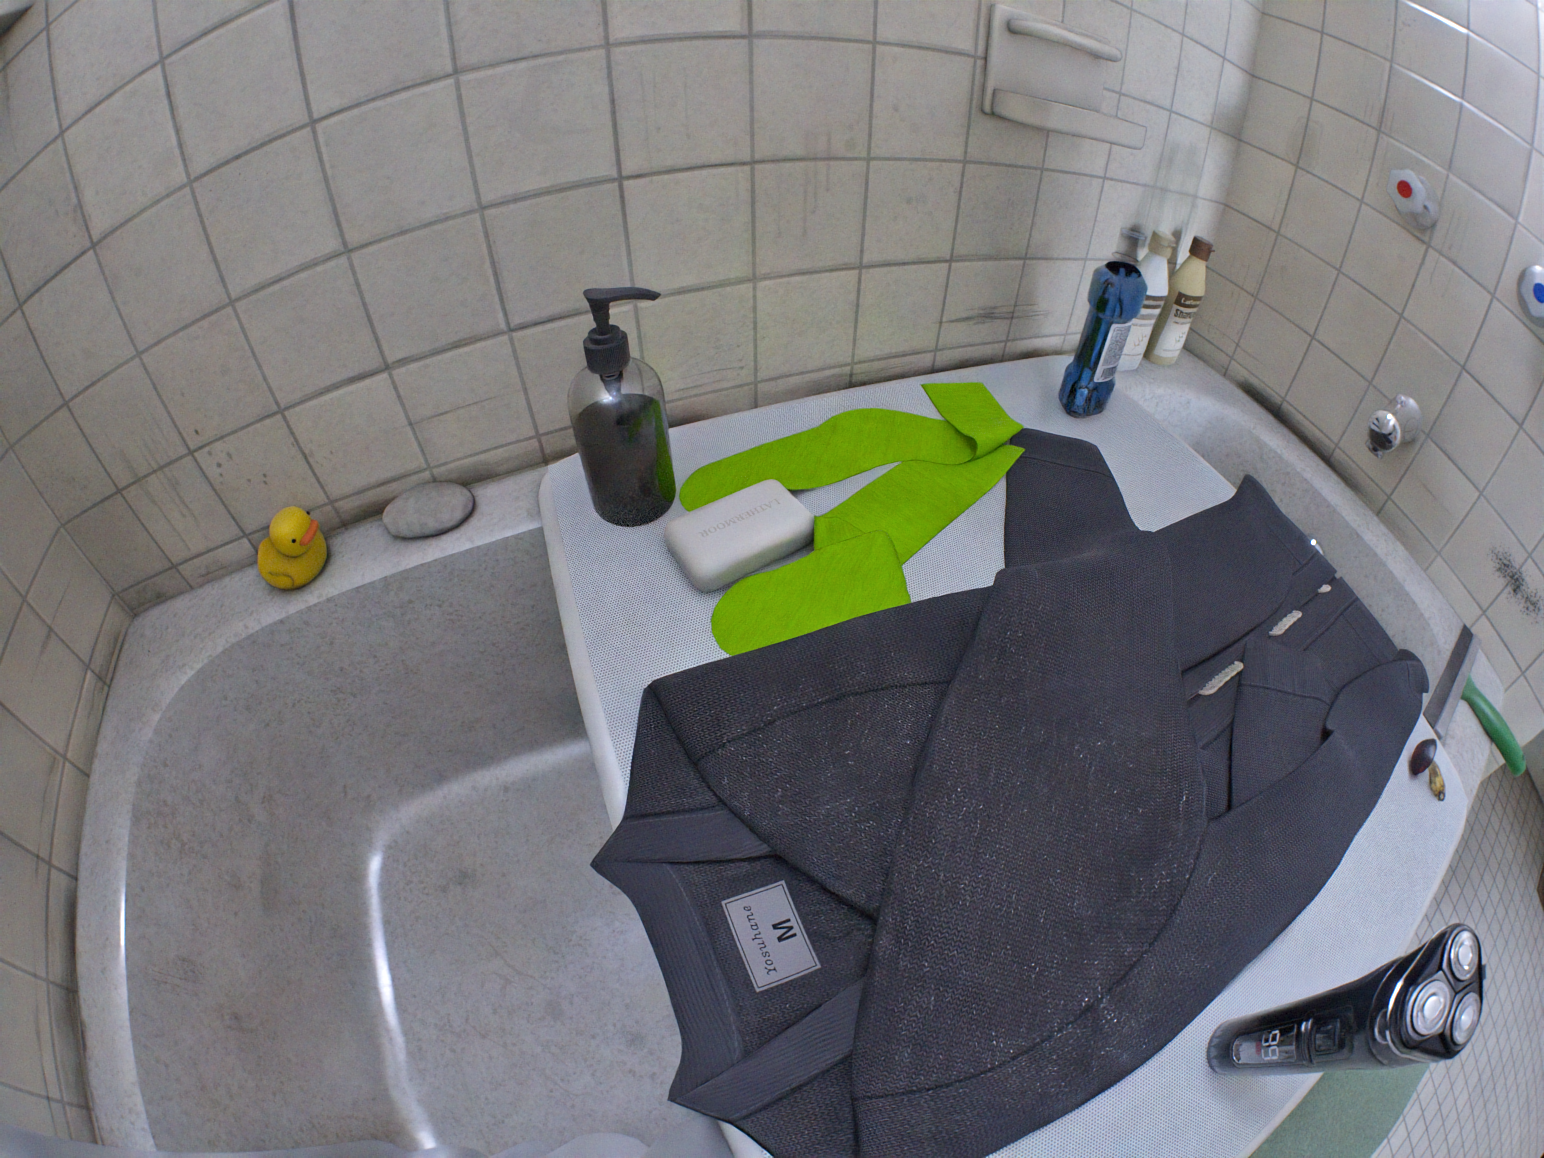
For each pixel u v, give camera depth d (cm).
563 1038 46.7
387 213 33.3
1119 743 29.5
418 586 48.7
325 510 47.8
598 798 65.3
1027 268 57.9
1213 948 19.6
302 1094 28.9
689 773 31.9
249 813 43.7
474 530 49.1
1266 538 41.8
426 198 33.9
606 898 57.5
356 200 31.5
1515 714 28.6
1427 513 42.2
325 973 42.3
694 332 51.1
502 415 49.5
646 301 47.2
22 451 25.2
